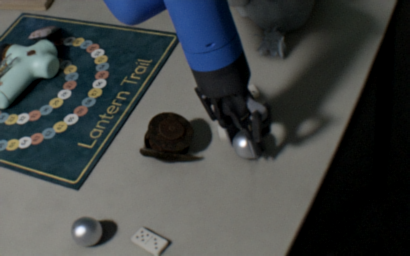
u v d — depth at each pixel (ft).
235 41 2.711
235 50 2.714
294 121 3.164
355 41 3.484
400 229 5.005
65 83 3.870
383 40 3.456
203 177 3.053
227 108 2.863
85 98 3.717
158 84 3.661
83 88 3.790
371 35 3.483
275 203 2.814
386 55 4.391
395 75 6.404
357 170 5.638
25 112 3.758
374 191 5.394
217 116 3.011
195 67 2.765
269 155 3.042
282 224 2.714
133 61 3.862
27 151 3.499
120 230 2.937
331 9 3.756
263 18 3.696
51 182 3.282
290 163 2.966
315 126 3.098
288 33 3.697
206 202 2.931
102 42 4.090
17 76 3.827
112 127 3.474
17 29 4.462
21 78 3.833
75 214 3.082
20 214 3.169
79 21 4.338
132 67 3.822
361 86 3.213
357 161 5.718
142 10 2.784
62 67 3.998
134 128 3.439
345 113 3.103
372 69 3.317
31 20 4.503
